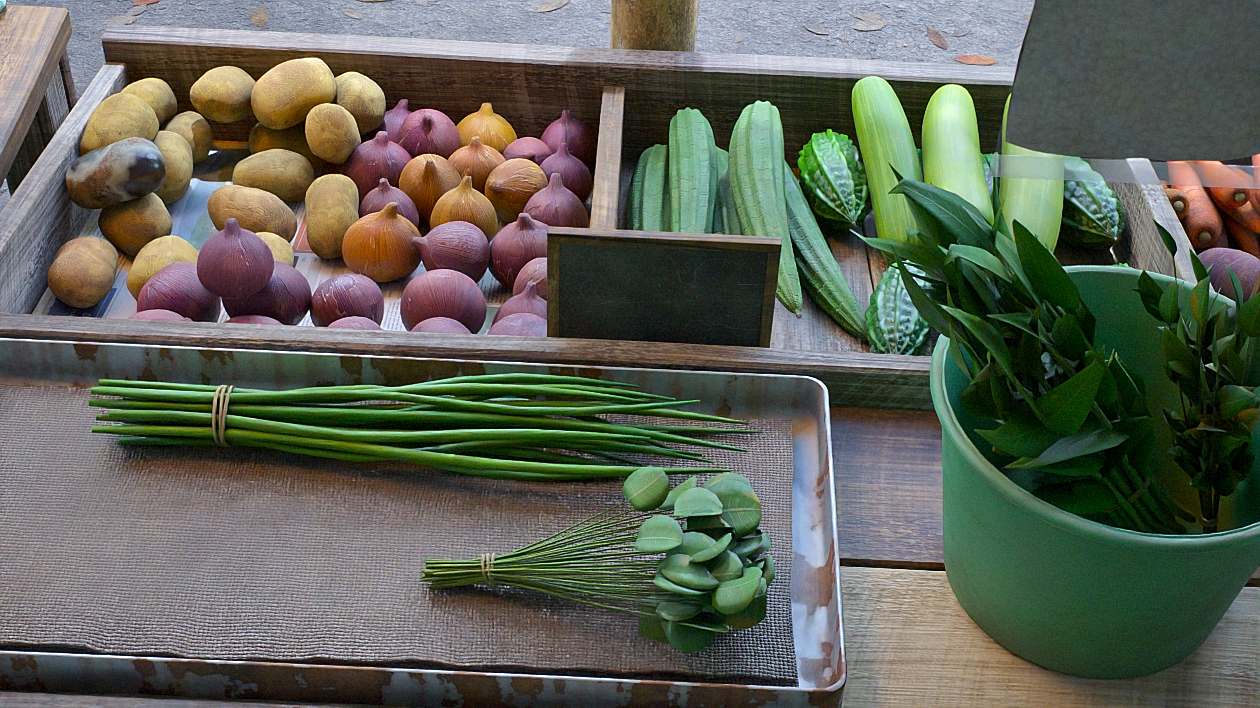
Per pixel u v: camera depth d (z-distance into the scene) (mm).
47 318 1208
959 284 902
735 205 1550
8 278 1394
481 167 1609
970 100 1640
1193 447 1062
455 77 1681
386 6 3189
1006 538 993
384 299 1489
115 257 1470
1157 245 1481
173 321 1209
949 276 952
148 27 1682
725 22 3186
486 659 1032
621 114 1629
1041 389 1001
